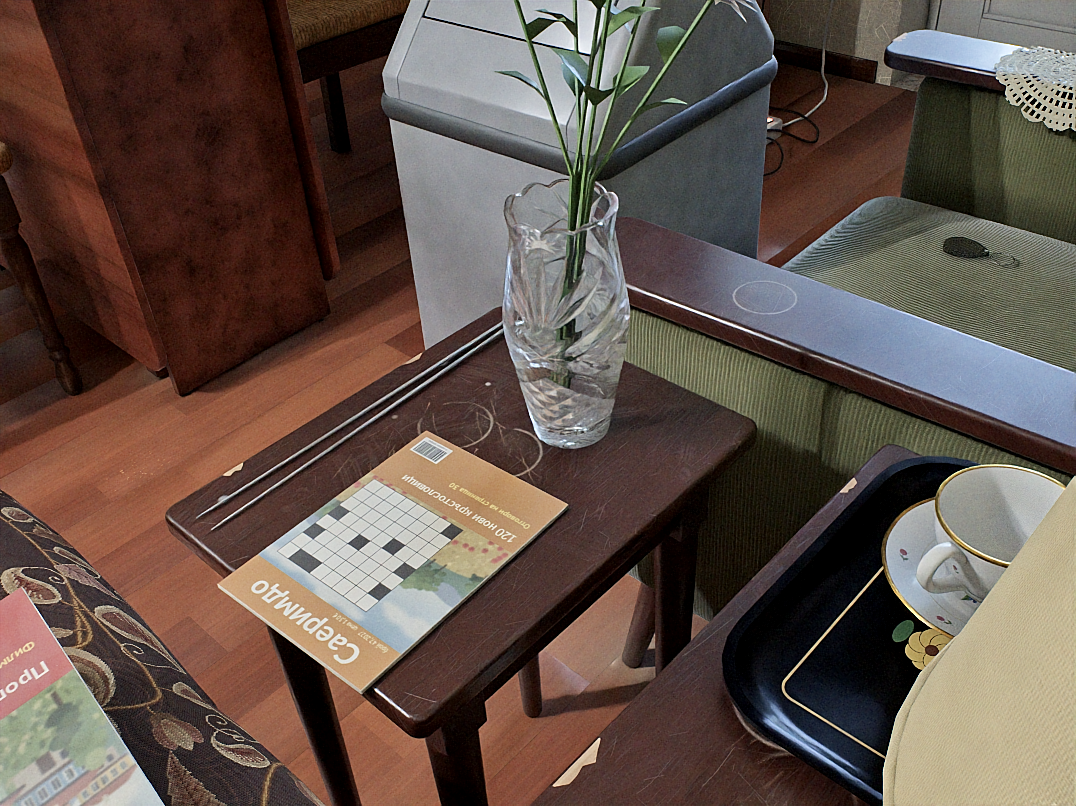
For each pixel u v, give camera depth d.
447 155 1.255
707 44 1.172
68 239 1.774
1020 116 1.306
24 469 1.732
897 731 0.357
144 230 1.681
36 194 1.773
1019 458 0.783
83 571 0.662
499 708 1.304
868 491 0.713
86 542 1.585
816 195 2.337
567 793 0.568
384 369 1.900
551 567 0.729
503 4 1.172
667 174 1.209
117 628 0.610
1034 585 0.277
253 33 1.689
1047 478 0.640
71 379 1.862
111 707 0.535
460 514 0.770
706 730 0.595
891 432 0.845
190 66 1.630
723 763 0.577
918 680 0.374
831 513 0.726
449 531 0.757
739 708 0.583
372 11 2.092
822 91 2.808
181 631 1.434
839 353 0.841
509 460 0.822
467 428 0.857
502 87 1.155
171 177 1.680
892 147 2.510
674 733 0.594
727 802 0.559
